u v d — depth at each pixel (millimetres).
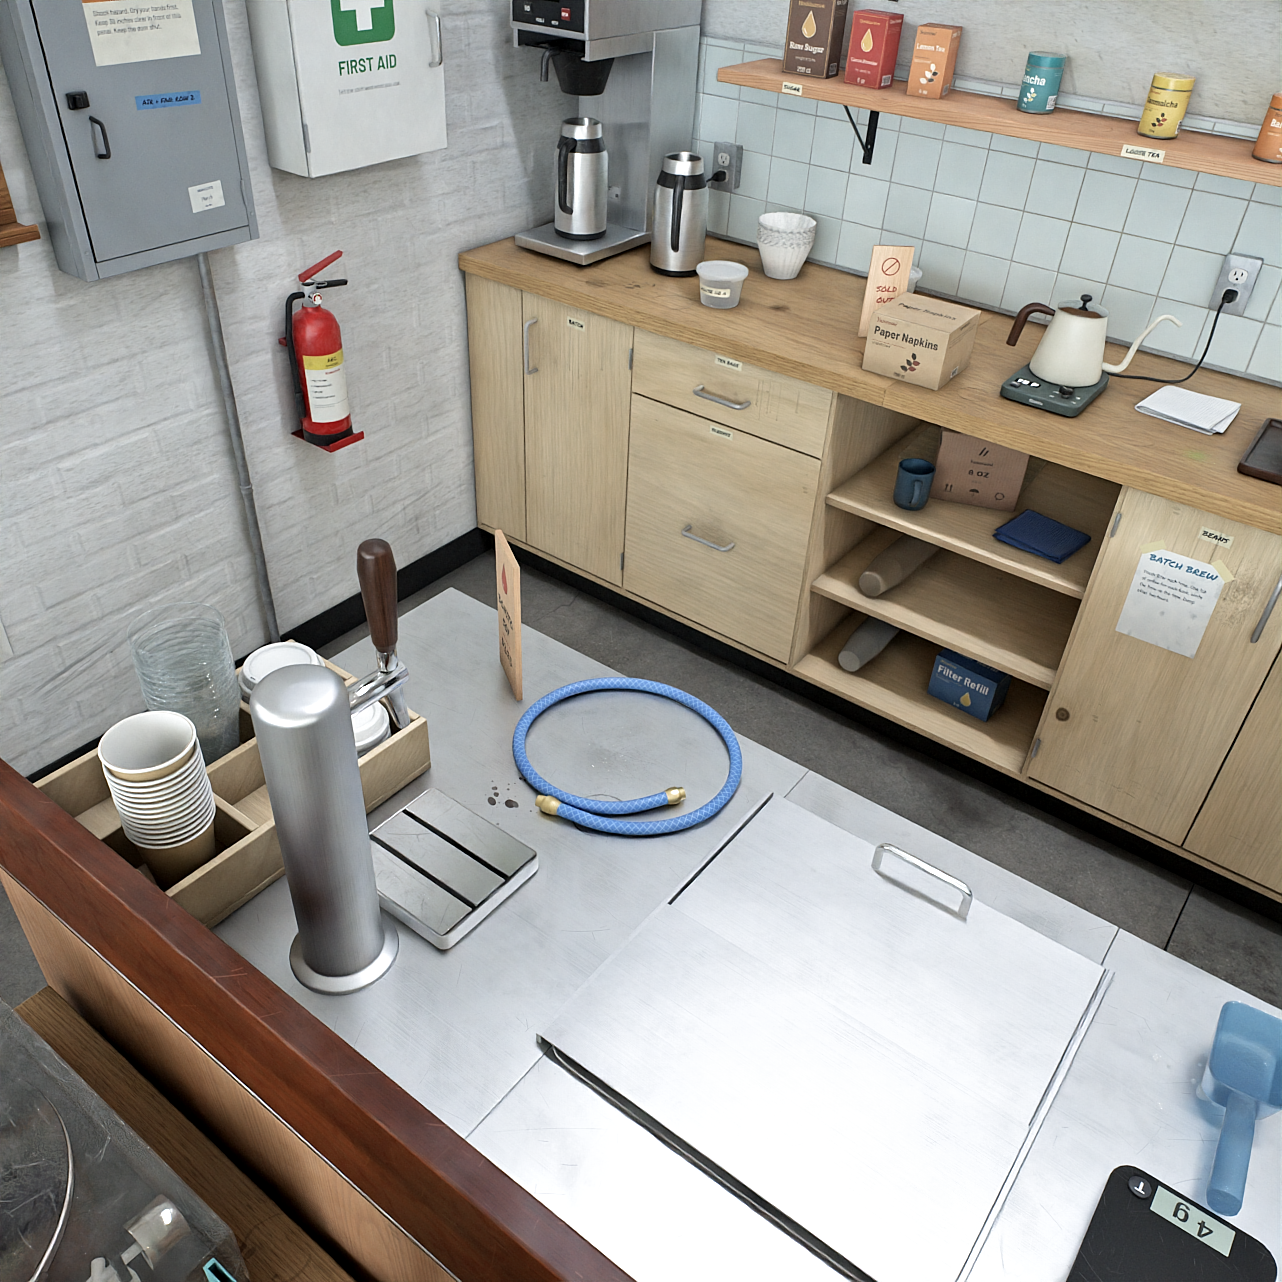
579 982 1051
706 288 2514
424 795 1204
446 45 2485
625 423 2712
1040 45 2298
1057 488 2568
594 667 1442
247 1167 1081
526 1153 915
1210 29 2111
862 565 2707
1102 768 2344
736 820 1233
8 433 2033
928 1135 927
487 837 1159
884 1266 840
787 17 2590
